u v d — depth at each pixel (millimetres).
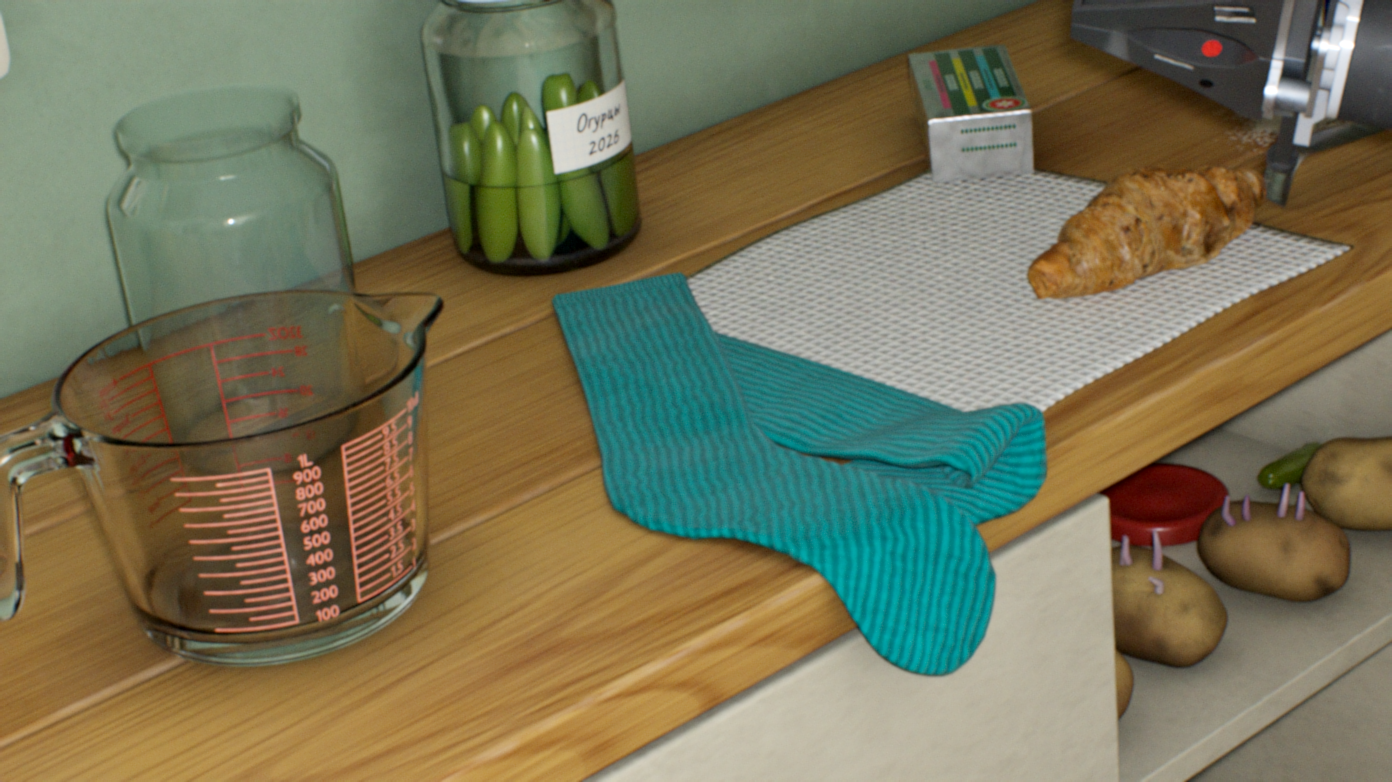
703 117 1548
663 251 1364
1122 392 1146
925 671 1038
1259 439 1597
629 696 964
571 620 1007
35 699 994
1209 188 1254
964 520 1049
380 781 914
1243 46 974
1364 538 1470
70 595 1071
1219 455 1584
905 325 1238
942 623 1040
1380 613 1393
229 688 986
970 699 1108
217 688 987
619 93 1337
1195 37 982
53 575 1090
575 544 1066
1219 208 1255
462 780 918
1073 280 1223
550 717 943
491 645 996
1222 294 1231
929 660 1037
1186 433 1162
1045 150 1447
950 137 1397
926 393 1163
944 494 1063
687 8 1517
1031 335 1211
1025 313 1236
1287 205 1332
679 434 1142
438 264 1381
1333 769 1651
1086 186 1384
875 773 1077
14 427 1238
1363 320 1237
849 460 1112
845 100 1566
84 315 1299
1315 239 1282
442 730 942
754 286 1302
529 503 1106
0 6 1224
